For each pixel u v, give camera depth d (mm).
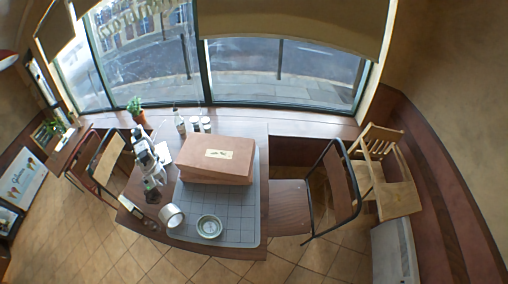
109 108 1316
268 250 1041
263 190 633
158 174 476
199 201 595
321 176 1493
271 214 835
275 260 976
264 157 746
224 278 869
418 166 553
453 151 275
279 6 589
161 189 624
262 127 882
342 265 841
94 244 803
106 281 575
